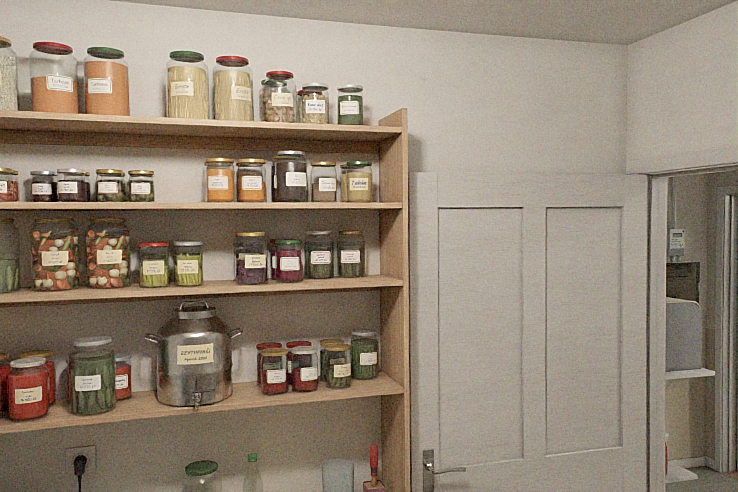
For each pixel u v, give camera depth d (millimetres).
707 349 4711
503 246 2229
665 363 2671
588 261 2334
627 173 2489
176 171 2002
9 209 1730
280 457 2139
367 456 2231
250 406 1855
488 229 2209
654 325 2455
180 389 1809
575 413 2345
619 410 2401
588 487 2358
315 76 2119
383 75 2189
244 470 2105
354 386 2016
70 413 1774
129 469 2000
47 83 1725
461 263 2185
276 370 1914
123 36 1942
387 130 1943
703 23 2128
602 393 2376
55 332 1921
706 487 4371
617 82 2467
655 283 2448
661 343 2483
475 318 2209
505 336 2247
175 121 1761
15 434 1902
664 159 2282
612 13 2093
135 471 2005
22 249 1886
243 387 2020
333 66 2136
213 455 2074
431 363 2152
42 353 1836
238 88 1871
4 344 1883
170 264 2008
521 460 2270
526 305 2251
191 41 1999
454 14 2072
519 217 2243
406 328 1986
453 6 1995
